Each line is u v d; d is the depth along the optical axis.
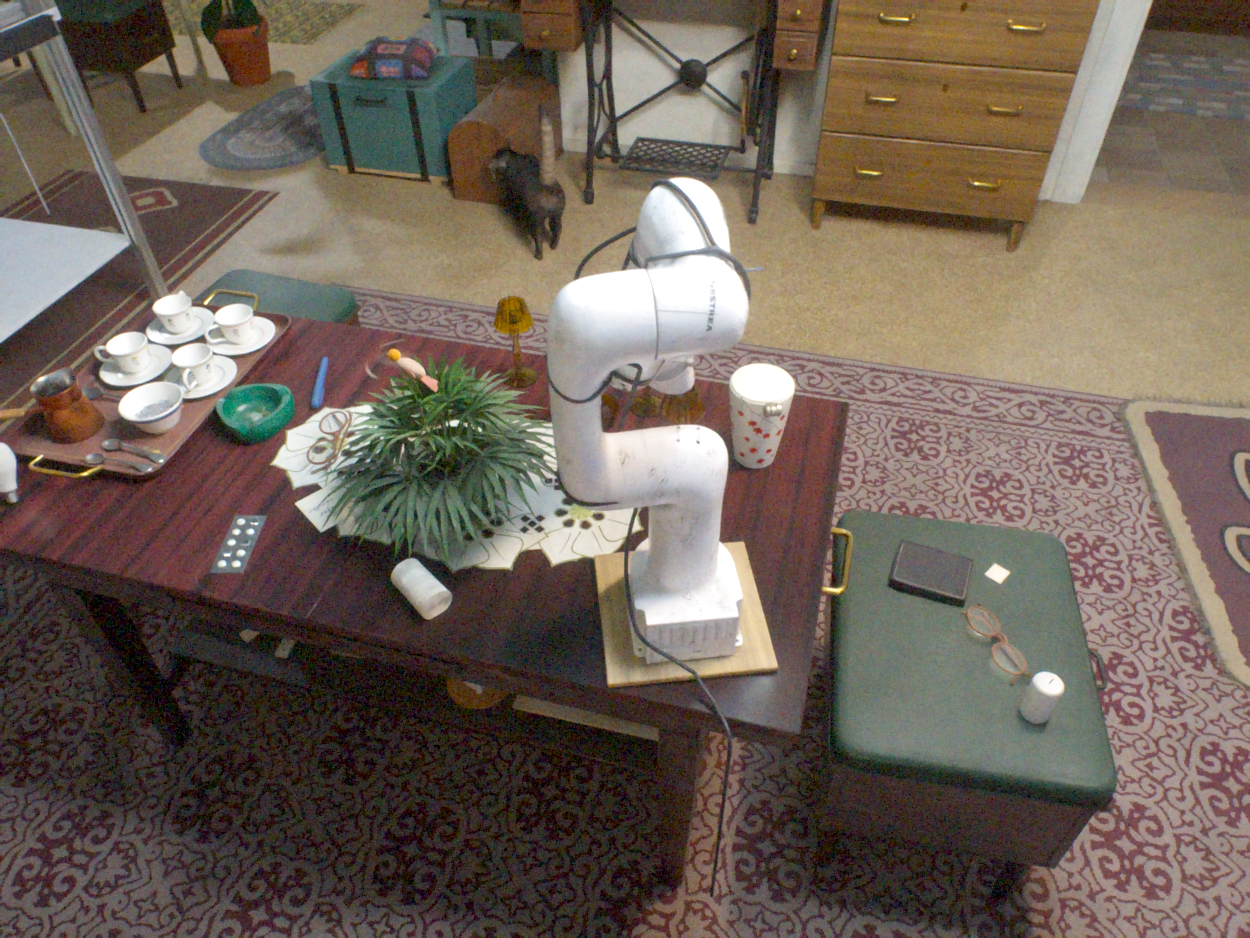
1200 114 3.658
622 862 1.489
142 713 1.710
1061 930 1.400
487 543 1.210
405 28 4.628
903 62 2.586
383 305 2.727
